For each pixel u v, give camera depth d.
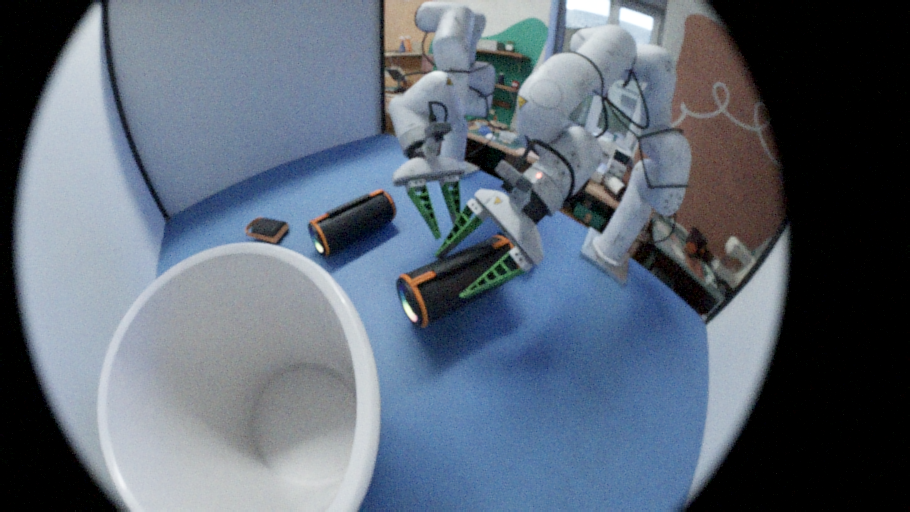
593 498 0.134
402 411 0.303
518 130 0.311
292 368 0.342
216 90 0.596
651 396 0.233
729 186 0.451
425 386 0.334
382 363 0.364
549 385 0.314
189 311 0.189
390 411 0.303
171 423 0.119
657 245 0.764
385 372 0.352
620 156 0.967
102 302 0.189
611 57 0.190
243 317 0.246
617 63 0.192
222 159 0.766
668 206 0.290
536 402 0.295
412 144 0.406
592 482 0.158
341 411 0.295
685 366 0.242
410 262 0.539
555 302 0.447
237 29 0.501
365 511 0.179
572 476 0.181
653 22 0.485
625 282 0.453
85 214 0.181
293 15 0.601
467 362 0.363
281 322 0.270
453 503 0.188
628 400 0.249
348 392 0.320
